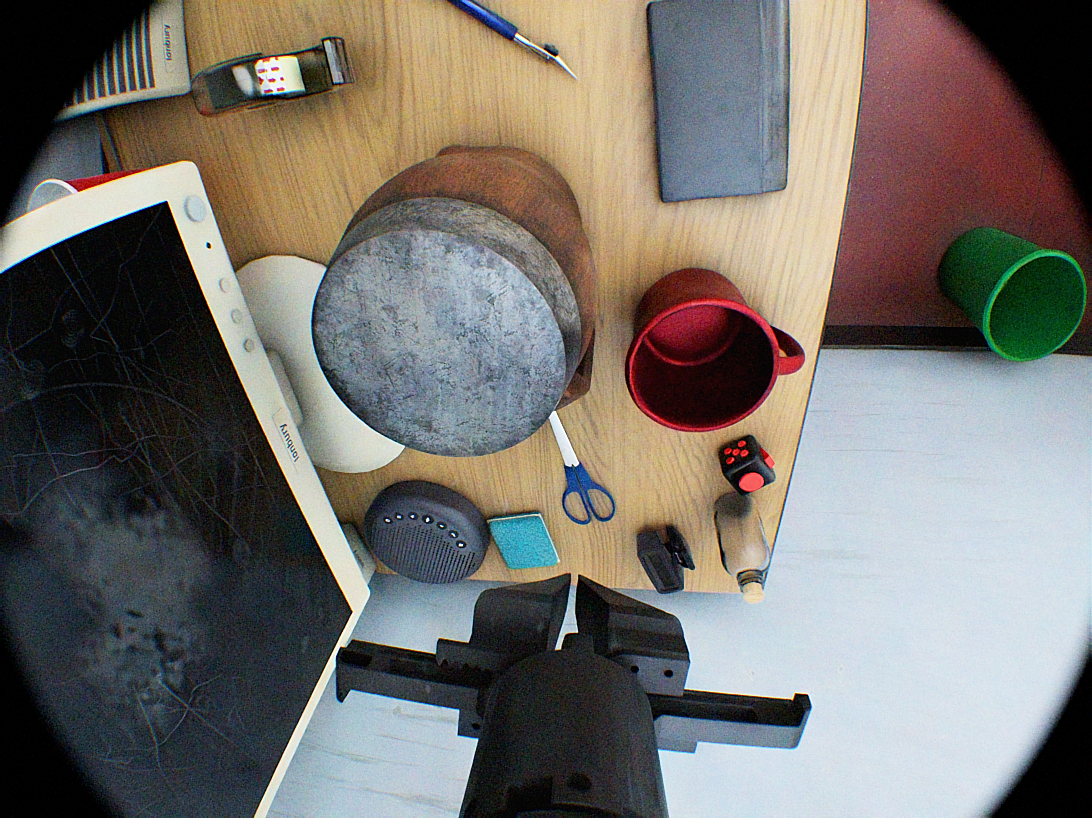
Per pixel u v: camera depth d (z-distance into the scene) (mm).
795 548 602
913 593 528
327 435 450
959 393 840
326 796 414
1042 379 853
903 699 435
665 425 323
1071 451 680
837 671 468
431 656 187
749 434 411
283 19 282
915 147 854
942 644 473
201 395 271
